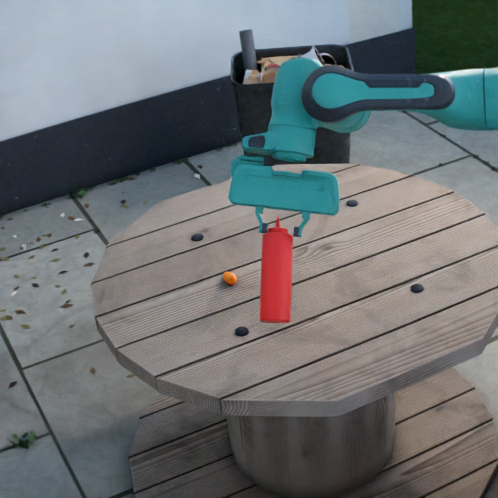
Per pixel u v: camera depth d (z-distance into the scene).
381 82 1.691
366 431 2.193
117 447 2.504
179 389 1.841
